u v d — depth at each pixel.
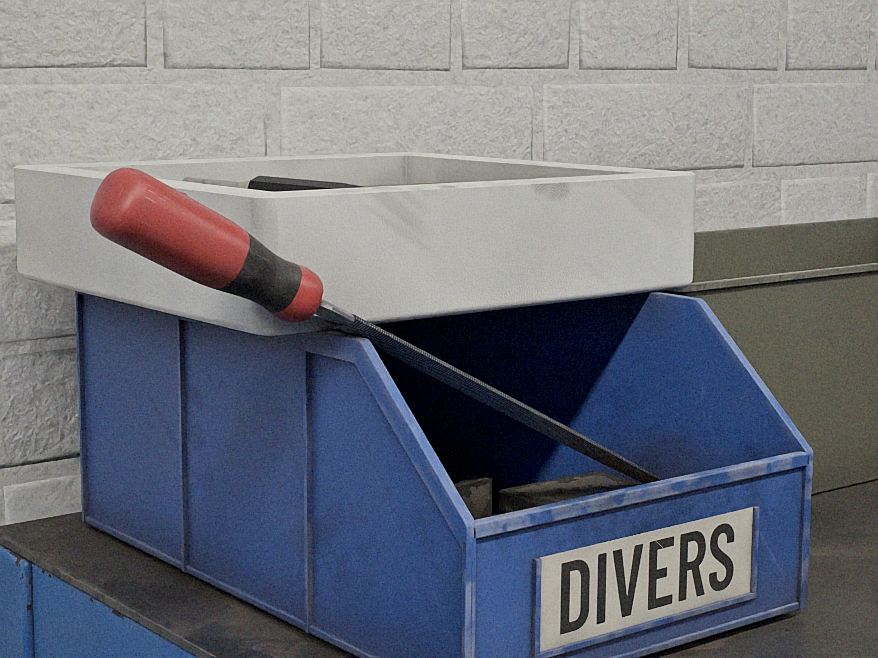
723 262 1.207
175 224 0.619
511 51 1.120
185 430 0.816
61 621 0.850
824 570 0.851
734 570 0.744
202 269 0.633
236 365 0.772
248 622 0.765
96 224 0.615
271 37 1.001
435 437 0.989
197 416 0.806
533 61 1.134
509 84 1.127
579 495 0.811
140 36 0.948
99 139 0.940
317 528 0.729
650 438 0.844
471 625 0.647
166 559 0.842
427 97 1.081
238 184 0.820
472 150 1.110
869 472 1.030
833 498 0.993
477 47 1.101
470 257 0.751
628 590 0.702
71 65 0.926
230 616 0.773
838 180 1.355
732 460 0.800
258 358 0.755
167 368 0.826
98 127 0.939
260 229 0.681
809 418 0.986
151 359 0.839
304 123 1.023
